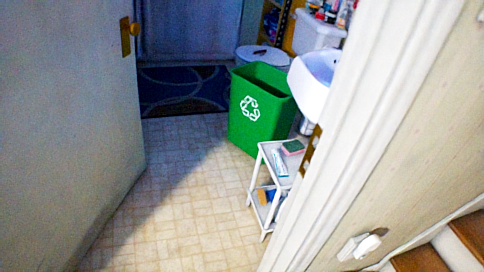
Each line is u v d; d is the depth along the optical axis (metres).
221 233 1.318
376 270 1.203
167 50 2.544
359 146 0.475
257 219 1.413
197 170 1.607
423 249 1.169
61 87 0.752
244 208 1.454
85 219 1.045
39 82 0.665
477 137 0.643
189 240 1.260
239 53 1.955
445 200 0.904
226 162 1.695
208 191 1.503
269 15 2.403
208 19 2.431
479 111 0.554
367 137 0.456
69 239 0.959
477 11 0.354
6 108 0.587
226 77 2.501
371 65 0.421
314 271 0.917
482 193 1.044
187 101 2.112
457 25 0.361
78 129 0.883
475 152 0.706
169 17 2.336
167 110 1.987
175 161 1.633
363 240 0.753
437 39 0.345
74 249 1.004
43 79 0.676
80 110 0.868
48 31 0.644
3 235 0.657
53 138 0.772
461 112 0.529
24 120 0.648
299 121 2.052
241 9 2.394
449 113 0.515
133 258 1.139
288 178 1.072
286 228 0.754
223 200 1.473
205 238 1.283
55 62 0.700
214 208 1.424
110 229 1.222
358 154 0.481
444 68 0.417
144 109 1.955
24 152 0.672
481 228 1.067
